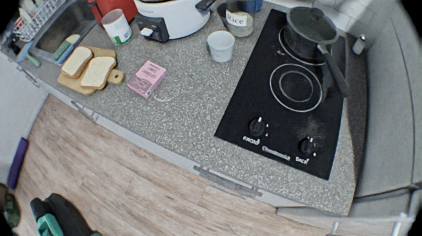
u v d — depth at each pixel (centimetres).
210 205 125.7
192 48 57.7
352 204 40.4
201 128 48.2
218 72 53.8
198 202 126.9
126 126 49.8
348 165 41.7
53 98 170.6
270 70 52.3
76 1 84.4
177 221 122.7
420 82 23.3
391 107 35.6
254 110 48.3
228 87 51.8
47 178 137.6
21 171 141.1
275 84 50.6
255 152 44.6
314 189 40.6
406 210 19.5
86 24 97.2
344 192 39.3
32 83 136.0
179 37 58.0
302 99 48.5
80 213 125.7
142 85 51.6
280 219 118.2
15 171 133.6
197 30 58.6
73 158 143.6
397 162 27.6
